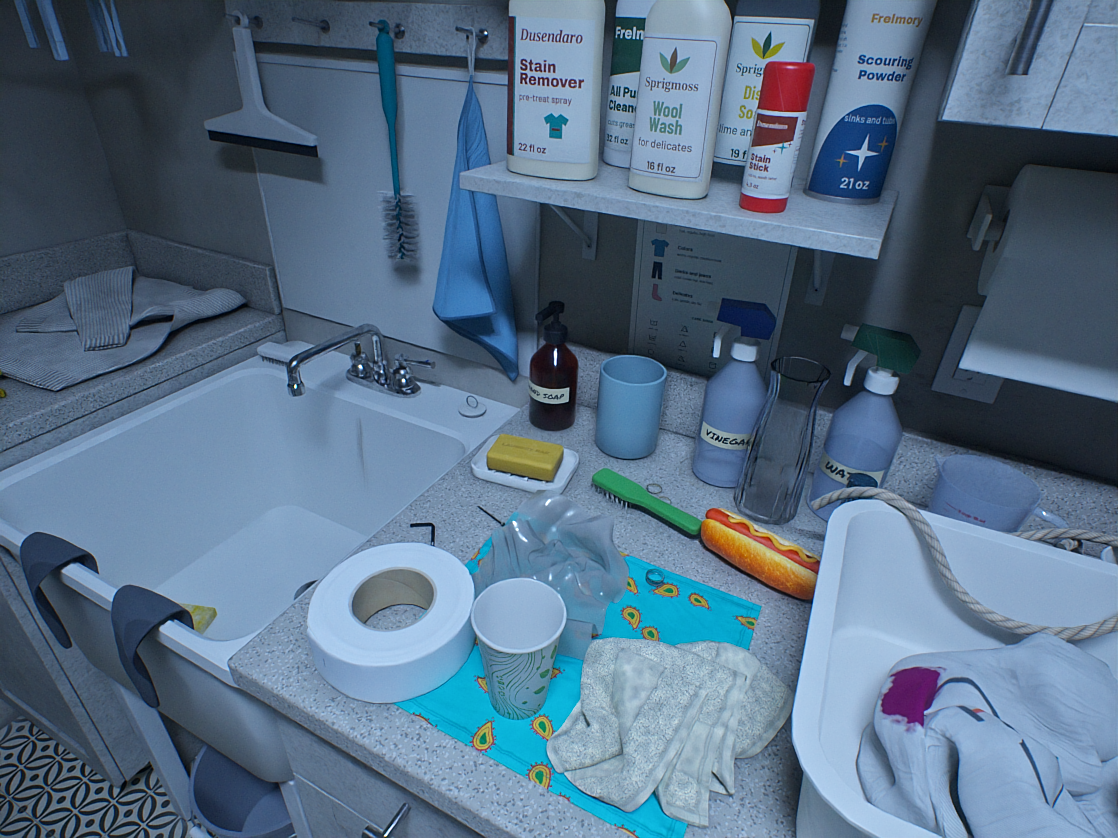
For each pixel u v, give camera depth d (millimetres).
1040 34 355
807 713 434
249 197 1226
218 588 1193
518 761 545
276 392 1247
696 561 760
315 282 1240
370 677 566
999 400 785
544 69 650
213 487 1223
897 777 492
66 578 787
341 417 1187
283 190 1169
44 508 969
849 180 652
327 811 759
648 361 934
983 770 460
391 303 1173
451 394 1180
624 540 786
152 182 1339
